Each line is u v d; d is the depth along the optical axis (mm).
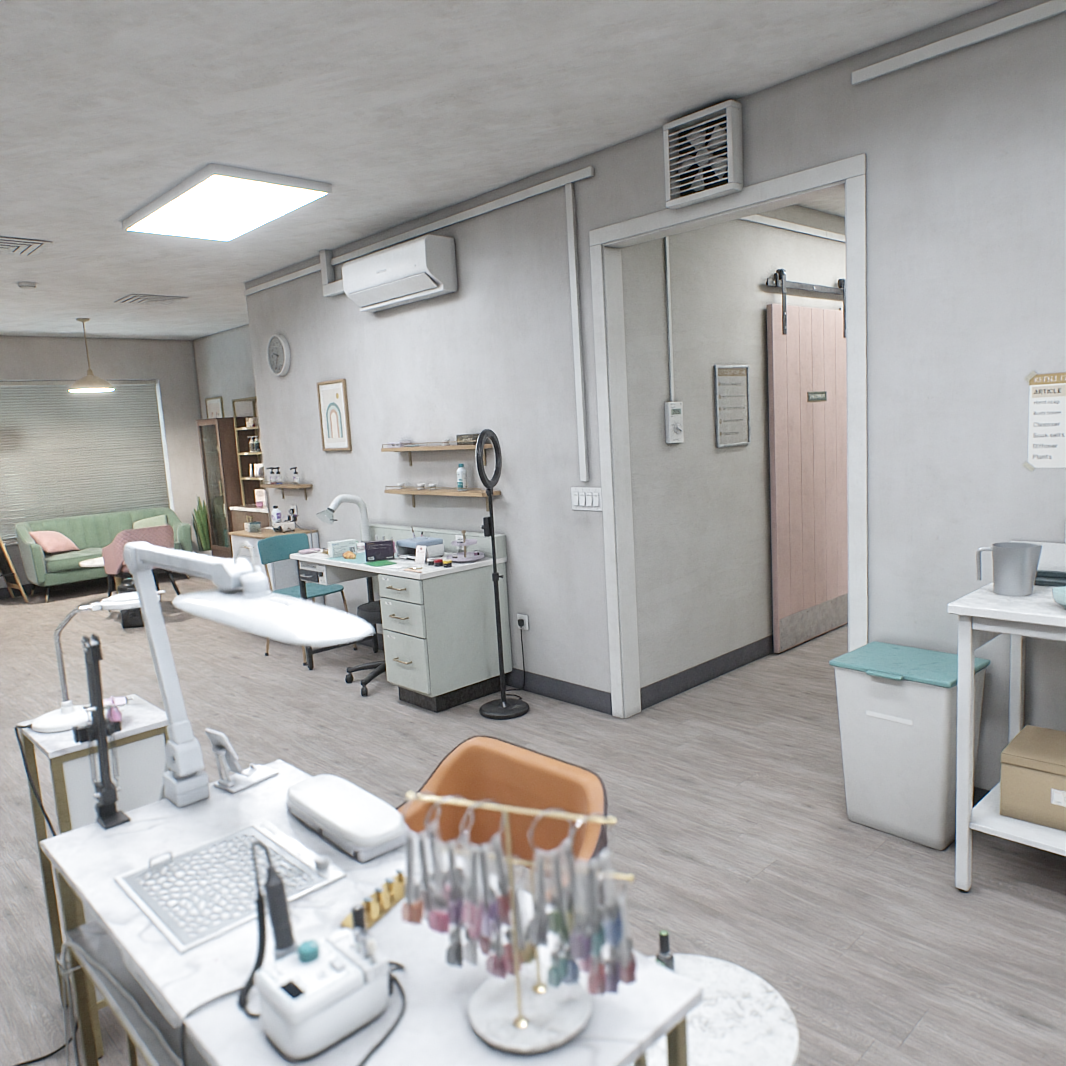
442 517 5026
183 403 9808
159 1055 1174
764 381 4883
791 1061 1205
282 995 928
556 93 3095
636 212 3682
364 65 2763
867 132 2919
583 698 4343
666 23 2593
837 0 2511
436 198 4409
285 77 2819
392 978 1007
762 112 3191
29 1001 2278
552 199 4031
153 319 8051
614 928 902
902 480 2997
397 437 5253
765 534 4990
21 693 5206
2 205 4078
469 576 4470
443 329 4773
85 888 1318
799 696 4322
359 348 5428
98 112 3020
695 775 3452
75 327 8272
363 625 1115
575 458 4157
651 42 2719
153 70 2708
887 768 2847
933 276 2827
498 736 4014
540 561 4447
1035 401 2655
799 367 5033
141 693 5056
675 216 3525
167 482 9839
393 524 5421
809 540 5242
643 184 3635
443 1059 916
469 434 4567
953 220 2758
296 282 5894
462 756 1913
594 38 2666
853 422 3087
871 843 2837
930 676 2696
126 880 1327
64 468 9016
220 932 1171
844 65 2945
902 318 2919
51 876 2199
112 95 2881
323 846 1407
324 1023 929
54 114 3014
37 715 4752
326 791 1510
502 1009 976
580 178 3859
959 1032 1969
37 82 2745
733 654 4815
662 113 3364
